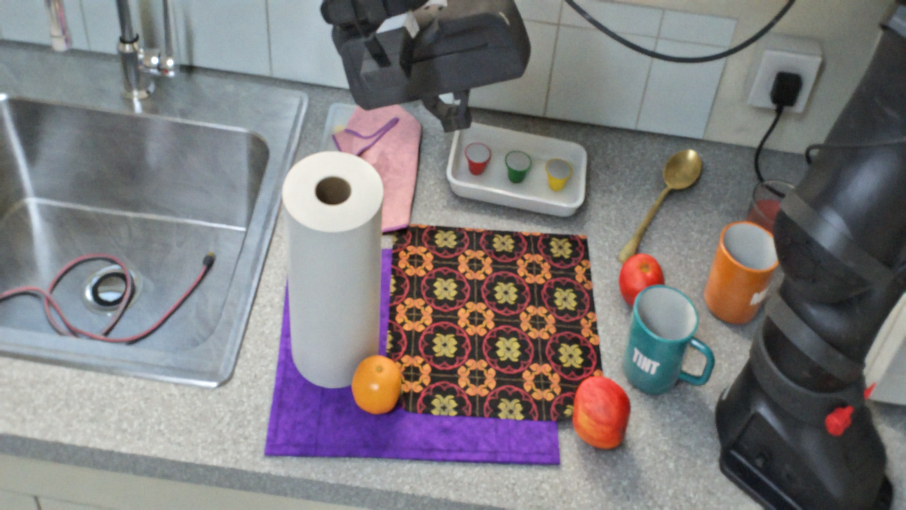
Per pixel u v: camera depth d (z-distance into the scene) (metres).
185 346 1.382
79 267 1.458
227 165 1.464
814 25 1.359
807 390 1.025
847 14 1.343
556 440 1.123
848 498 1.042
